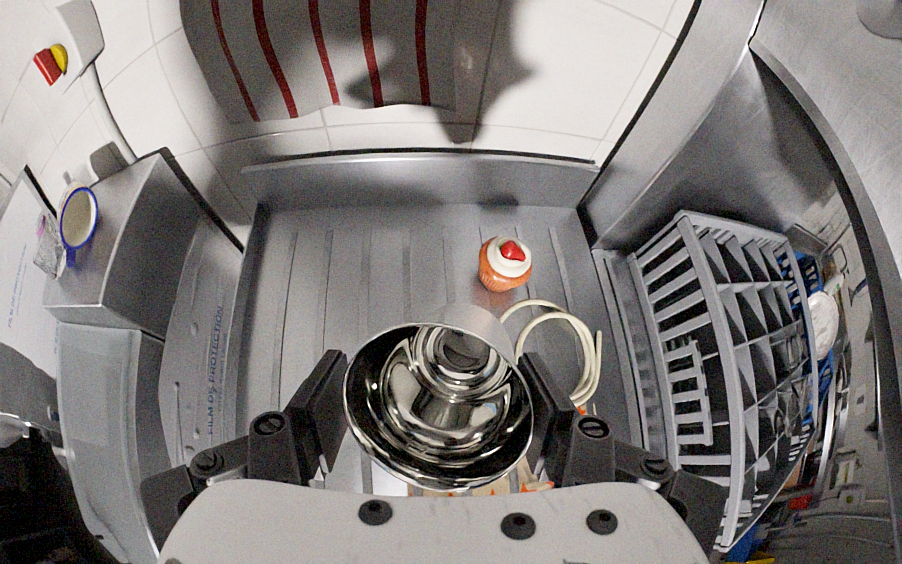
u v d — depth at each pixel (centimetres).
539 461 8.4
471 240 45.1
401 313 39.6
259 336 36.3
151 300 29.0
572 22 22.4
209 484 5.1
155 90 20.1
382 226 44.7
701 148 25.5
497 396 14.6
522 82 30.5
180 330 35.3
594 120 35.4
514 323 40.4
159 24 11.1
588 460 6.1
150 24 9.9
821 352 32.4
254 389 33.5
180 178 35.8
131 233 24.4
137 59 13.4
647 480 5.6
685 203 36.0
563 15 21.7
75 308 18.1
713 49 15.3
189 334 37.6
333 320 38.3
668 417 35.2
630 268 45.7
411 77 20.9
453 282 41.8
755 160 24.7
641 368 39.2
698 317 31.3
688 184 31.9
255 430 6.8
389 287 40.9
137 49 11.9
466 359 17.1
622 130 36.5
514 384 11.7
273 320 37.4
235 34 13.0
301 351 36.3
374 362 11.6
